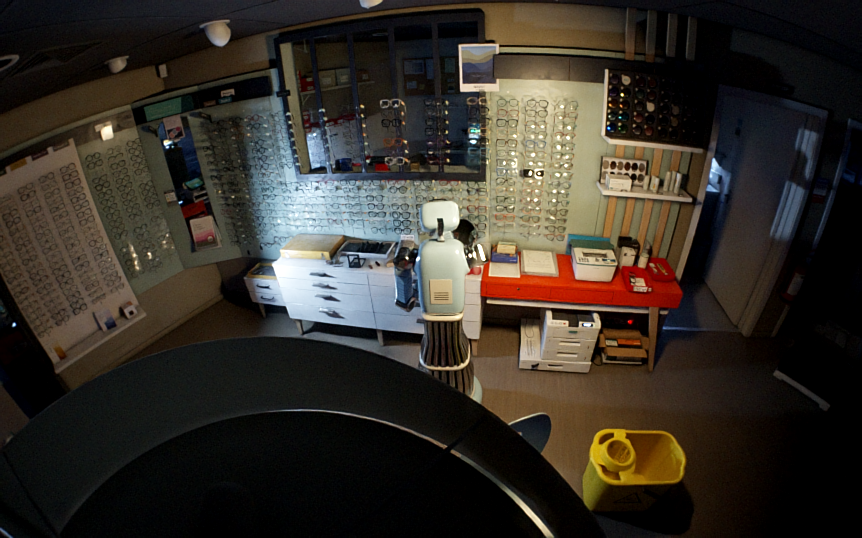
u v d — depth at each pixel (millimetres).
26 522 185
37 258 1937
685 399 2270
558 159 2320
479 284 2456
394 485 335
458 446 362
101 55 1352
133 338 2889
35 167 1782
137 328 2914
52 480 236
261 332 3212
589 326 2387
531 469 244
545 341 2523
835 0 548
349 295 2746
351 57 2201
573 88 2061
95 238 2357
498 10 1942
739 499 1539
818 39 1120
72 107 1965
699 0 1206
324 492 327
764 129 2358
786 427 1851
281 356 353
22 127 1646
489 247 2677
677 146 1897
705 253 3559
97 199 2339
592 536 183
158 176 2735
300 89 3597
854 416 1689
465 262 1769
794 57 1550
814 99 1631
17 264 1789
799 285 2183
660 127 1957
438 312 1871
